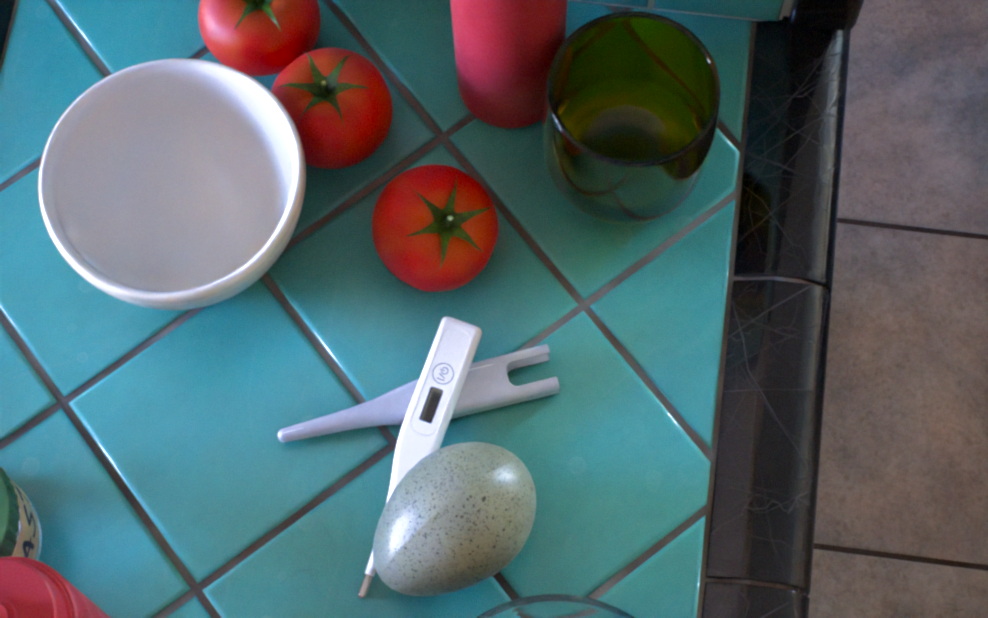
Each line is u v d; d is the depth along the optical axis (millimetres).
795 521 797
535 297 841
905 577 1714
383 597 795
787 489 801
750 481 803
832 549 1727
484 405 813
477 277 846
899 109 1882
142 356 836
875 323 1802
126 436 823
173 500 812
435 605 793
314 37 860
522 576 797
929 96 1886
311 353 835
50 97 883
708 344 832
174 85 823
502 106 848
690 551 799
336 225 856
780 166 855
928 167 1858
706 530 804
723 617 785
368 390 828
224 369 833
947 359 1787
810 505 804
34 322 843
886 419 1768
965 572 1715
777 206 848
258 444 820
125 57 889
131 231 842
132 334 840
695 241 849
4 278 851
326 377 831
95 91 807
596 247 850
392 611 793
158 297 772
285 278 848
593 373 828
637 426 819
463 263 811
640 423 820
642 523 804
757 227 848
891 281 1817
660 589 793
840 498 1742
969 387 1777
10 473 818
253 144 837
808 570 796
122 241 836
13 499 762
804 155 856
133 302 780
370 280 846
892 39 1910
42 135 876
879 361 1788
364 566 800
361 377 830
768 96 871
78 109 805
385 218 808
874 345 1794
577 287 843
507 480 758
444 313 840
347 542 804
